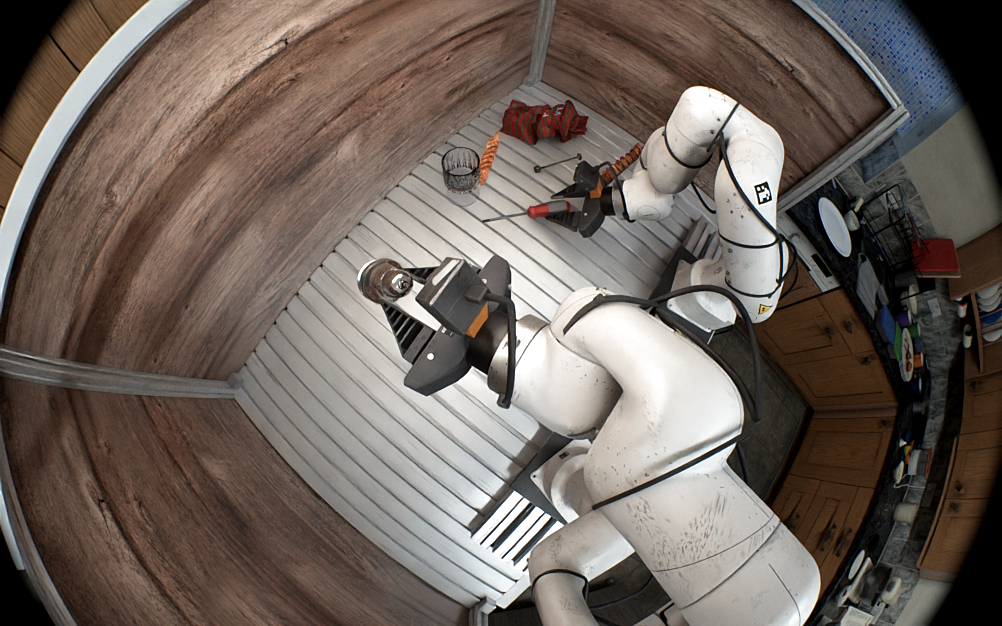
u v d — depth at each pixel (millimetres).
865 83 175
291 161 433
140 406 331
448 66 548
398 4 335
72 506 97
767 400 1565
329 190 562
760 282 332
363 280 354
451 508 609
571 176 755
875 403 876
